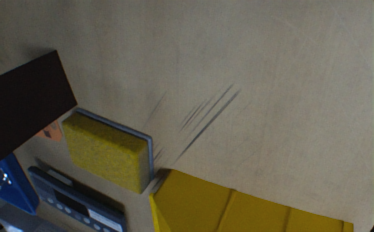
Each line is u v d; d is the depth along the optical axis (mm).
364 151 254
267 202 303
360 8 190
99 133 256
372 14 191
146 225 383
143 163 275
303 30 204
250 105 245
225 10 203
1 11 221
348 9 192
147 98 256
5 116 185
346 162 263
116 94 259
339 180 276
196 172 299
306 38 207
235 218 273
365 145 251
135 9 209
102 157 264
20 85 200
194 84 241
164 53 228
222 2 200
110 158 262
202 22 210
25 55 249
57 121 297
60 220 453
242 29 210
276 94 236
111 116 276
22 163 371
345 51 209
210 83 238
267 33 209
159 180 317
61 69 248
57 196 341
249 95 239
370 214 298
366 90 223
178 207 263
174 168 302
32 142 332
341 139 251
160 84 245
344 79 221
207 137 270
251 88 236
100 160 268
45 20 222
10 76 189
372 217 300
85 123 260
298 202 301
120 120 277
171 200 267
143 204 353
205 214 266
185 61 230
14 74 193
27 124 209
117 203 366
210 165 290
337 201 293
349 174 271
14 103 194
